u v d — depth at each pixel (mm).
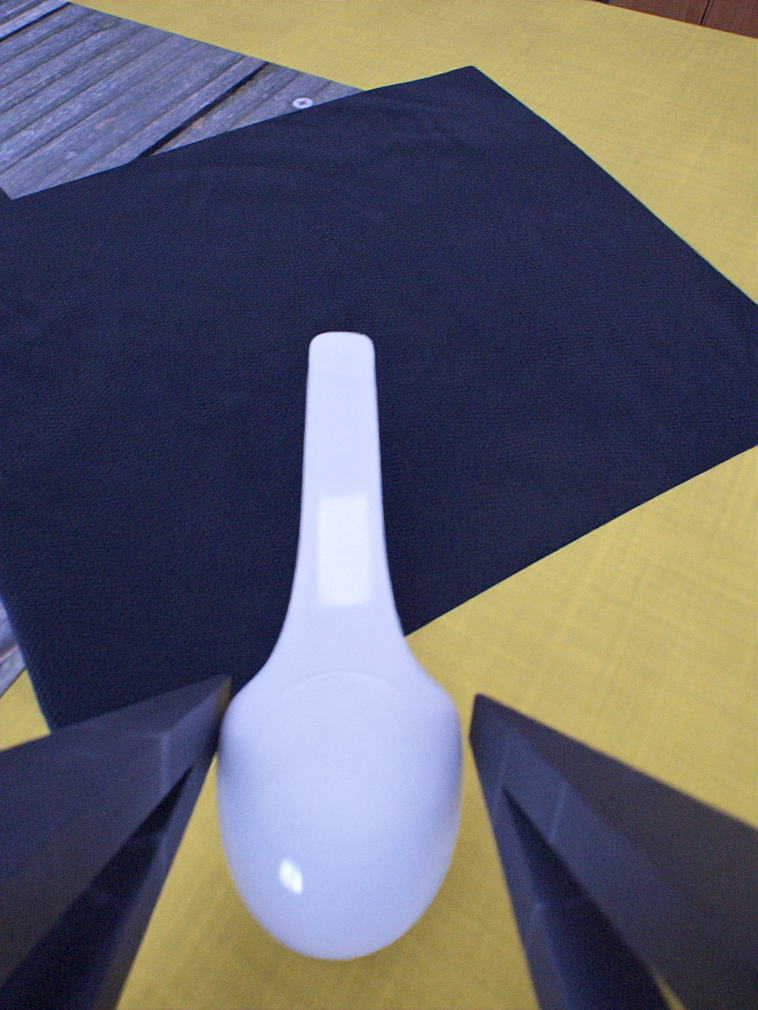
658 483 212
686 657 183
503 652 184
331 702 108
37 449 212
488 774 111
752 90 343
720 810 77
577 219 285
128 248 274
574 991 81
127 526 201
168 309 254
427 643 186
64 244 275
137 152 314
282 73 352
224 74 352
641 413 227
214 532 202
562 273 266
